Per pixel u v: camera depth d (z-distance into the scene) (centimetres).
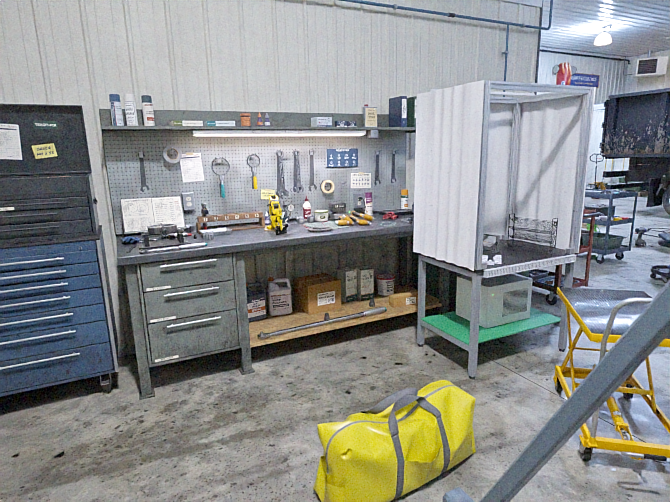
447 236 283.9
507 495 125.5
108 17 286.8
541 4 444.9
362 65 370.6
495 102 320.7
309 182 365.0
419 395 205.7
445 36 403.8
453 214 277.8
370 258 412.4
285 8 335.6
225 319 282.2
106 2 284.8
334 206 360.6
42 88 278.3
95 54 287.4
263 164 345.0
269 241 282.8
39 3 269.8
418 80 399.3
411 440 185.4
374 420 192.2
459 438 197.8
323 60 356.6
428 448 188.3
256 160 341.9
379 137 386.5
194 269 267.6
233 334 286.5
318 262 388.8
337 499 172.8
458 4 401.9
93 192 280.4
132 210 301.7
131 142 301.3
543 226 328.4
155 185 313.1
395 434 182.2
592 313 218.9
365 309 358.4
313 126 347.3
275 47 335.9
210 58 317.0
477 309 273.5
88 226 259.5
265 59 335.7
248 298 332.0
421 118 294.1
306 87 353.3
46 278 245.0
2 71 268.0
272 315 348.5
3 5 262.5
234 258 277.7
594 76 1743.4
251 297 333.2
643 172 976.3
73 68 283.5
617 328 200.4
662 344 189.2
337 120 366.3
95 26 284.6
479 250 263.6
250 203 346.1
